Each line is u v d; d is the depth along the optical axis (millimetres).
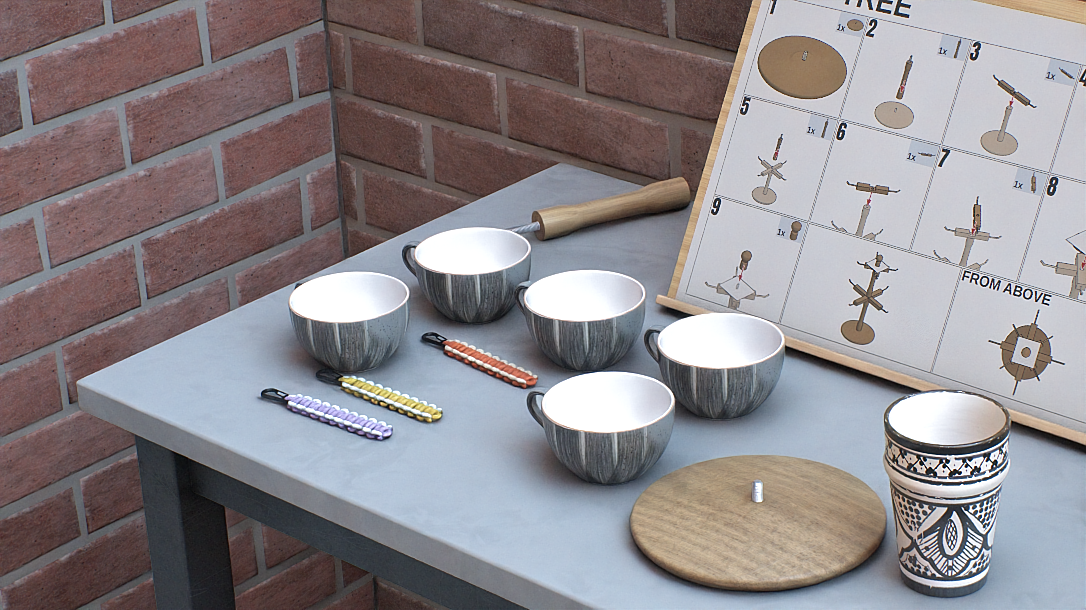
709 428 2026
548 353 2116
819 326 2128
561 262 2328
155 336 2689
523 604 1849
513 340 2187
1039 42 2035
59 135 2530
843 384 2083
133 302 2655
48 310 2575
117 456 2697
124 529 2727
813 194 2148
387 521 1926
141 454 2182
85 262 2598
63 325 2594
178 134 2641
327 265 2852
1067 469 1939
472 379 2124
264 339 2212
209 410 2096
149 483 2189
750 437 2009
